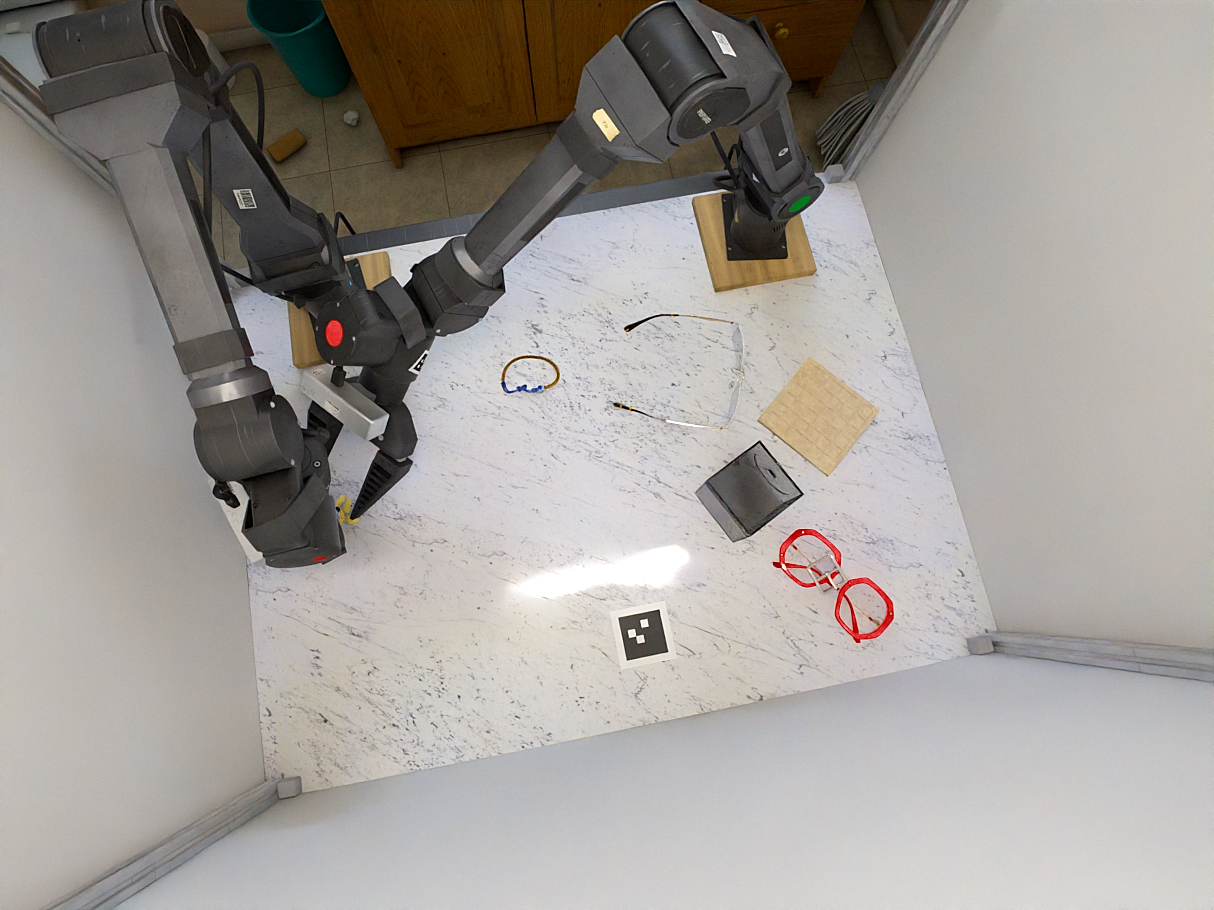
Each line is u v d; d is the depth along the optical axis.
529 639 0.759
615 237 0.872
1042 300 0.598
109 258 0.624
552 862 0.398
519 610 0.767
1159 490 0.511
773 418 0.810
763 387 0.826
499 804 0.541
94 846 0.474
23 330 0.501
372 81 1.470
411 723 0.739
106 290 0.611
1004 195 0.619
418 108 1.578
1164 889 0.245
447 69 1.482
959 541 0.783
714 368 0.831
